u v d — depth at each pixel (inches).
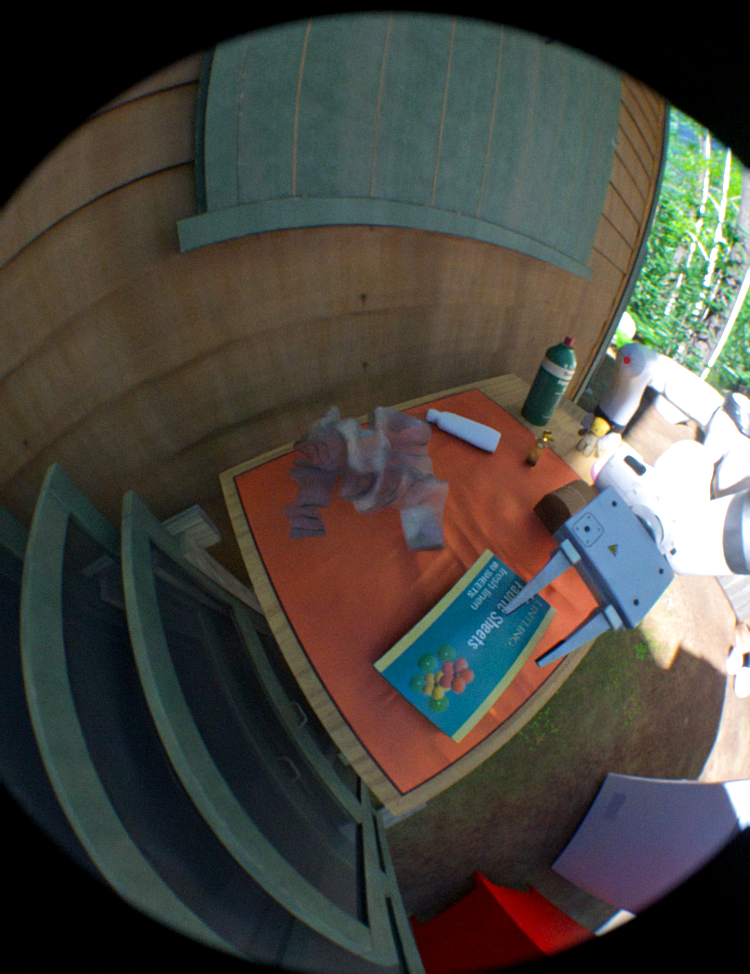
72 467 9.58
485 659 8.31
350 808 11.82
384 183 7.83
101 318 6.47
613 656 35.10
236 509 13.91
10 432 4.61
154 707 5.17
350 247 11.89
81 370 7.15
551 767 24.88
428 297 17.20
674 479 7.62
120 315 7.18
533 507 15.44
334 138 4.82
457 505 15.13
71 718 2.30
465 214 10.86
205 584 16.78
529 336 27.36
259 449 19.45
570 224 13.49
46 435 6.99
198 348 11.39
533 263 18.78
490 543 13.83
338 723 8.45
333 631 10.76
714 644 32.04
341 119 3.91
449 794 23.78
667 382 16.64
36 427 6.19
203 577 16.64
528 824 18.33
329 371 18.06
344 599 11.65
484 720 8.67
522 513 15.12
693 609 39.46
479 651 8.49
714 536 6.27
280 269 10.96
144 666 5.94
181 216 5.57
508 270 18.35
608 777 19.96
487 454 17.80
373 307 15.78
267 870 2.29
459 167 7.82
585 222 13.55
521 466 17.44
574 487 13.78
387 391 22.92
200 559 15.63
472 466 17.00
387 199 8.70
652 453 76.40
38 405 5.79
